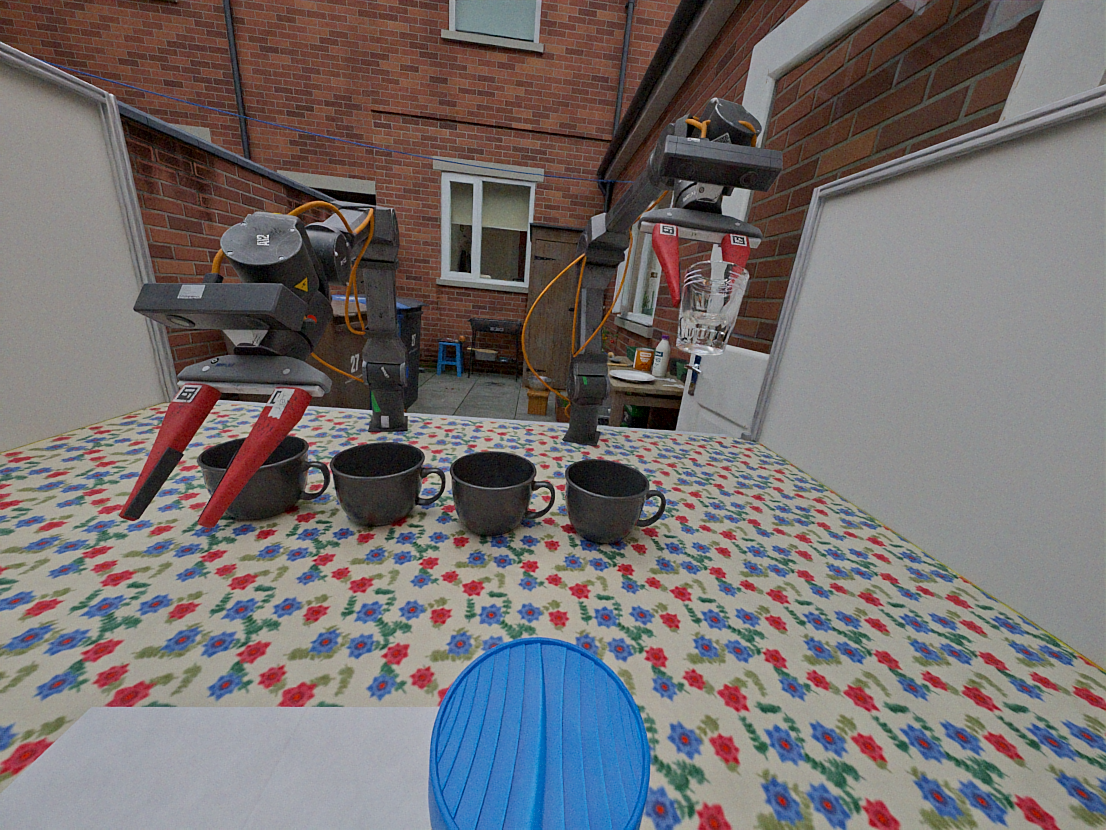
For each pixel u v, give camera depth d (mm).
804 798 263
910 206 628
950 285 560
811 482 770
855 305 720
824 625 413
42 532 436
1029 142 481
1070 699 356
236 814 228
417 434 815
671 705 315
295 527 486
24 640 316
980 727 322
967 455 524
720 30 2037
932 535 561
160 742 259
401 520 521
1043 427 450
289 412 313
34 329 620
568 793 135
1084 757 307
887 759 292
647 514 595
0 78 561
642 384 1773
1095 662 398
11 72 572
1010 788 281
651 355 2069
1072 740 319
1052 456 441
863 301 703
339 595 390
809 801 262
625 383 1758
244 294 294
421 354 5523
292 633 345
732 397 1309
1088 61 569
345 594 392
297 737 269
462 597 403
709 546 531
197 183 2130
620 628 384
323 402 2315
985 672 375
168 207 1976
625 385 1717
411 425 862
